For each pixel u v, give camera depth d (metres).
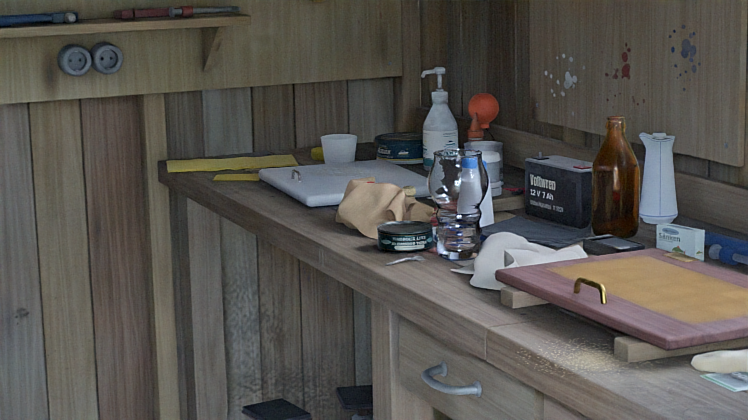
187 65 3.168
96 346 3.253
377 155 3.094
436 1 3.340
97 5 3.071
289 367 3.446
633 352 1.695
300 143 3.366
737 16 2.317
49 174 3.152
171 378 3.284
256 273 3.377
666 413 1.526
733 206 2.359
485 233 2.304
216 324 3.193
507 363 1.811
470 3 3.251
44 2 3.027
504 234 2.133
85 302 3.229
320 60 3.286
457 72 3.336
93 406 3.275
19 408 3.207
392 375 2.231
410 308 2.055
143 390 3.313
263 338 3.408
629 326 1.720
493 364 1.845
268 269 3.385
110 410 3.290
